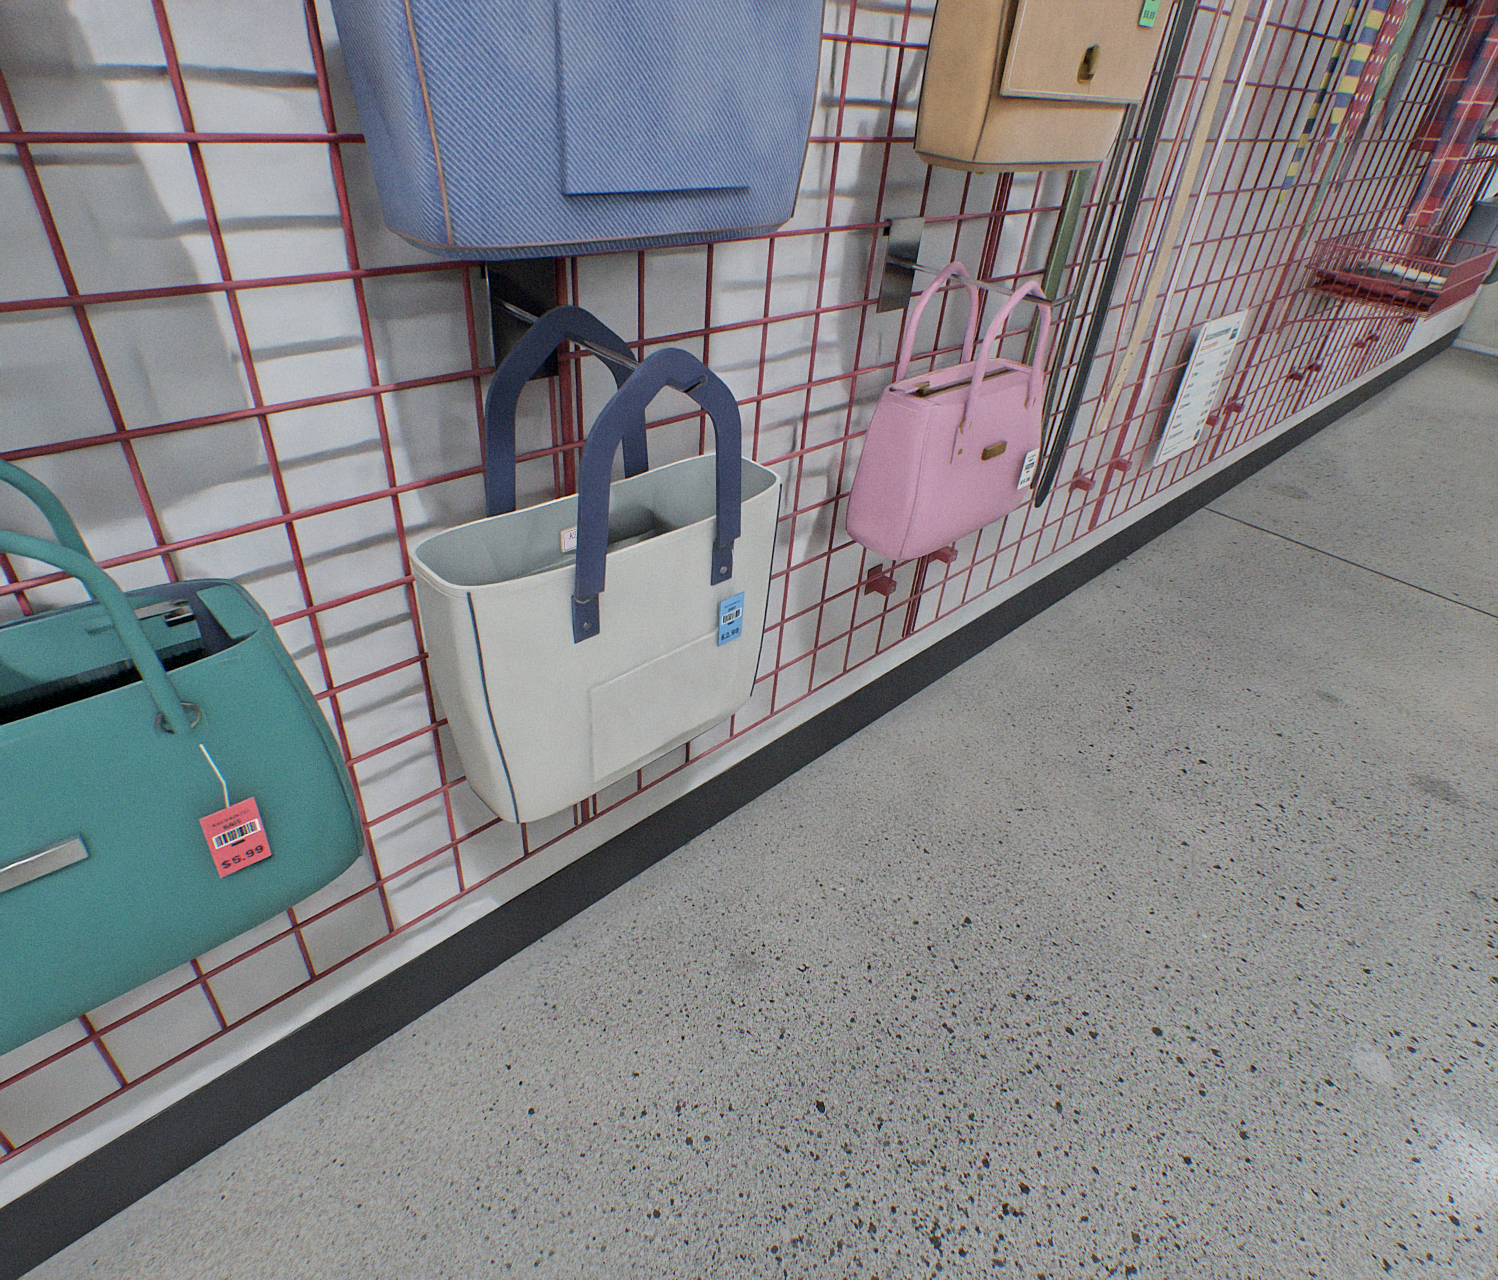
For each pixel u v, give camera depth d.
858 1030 1.024
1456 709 1.674
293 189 0.541
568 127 0.436
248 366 0.539
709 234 0.542
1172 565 2.078
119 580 0.572
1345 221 2.015
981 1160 0.914
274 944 0.801
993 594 1.626
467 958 1.006
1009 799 1.368
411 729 0.800
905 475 0.869
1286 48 1.450
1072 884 1.235
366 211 0.576
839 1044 1.007
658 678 0.683
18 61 0.434
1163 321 1.332
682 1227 0.840
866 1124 0.935
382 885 0.818
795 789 1.347
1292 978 1.134
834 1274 0.818
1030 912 1.188
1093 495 1.759
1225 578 2.045
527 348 0.597
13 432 0.499
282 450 0.608
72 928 0.433
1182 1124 0.963
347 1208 0.830
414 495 0.695
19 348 0.484
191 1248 0.794
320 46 0.491
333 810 0.523
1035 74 0.688
